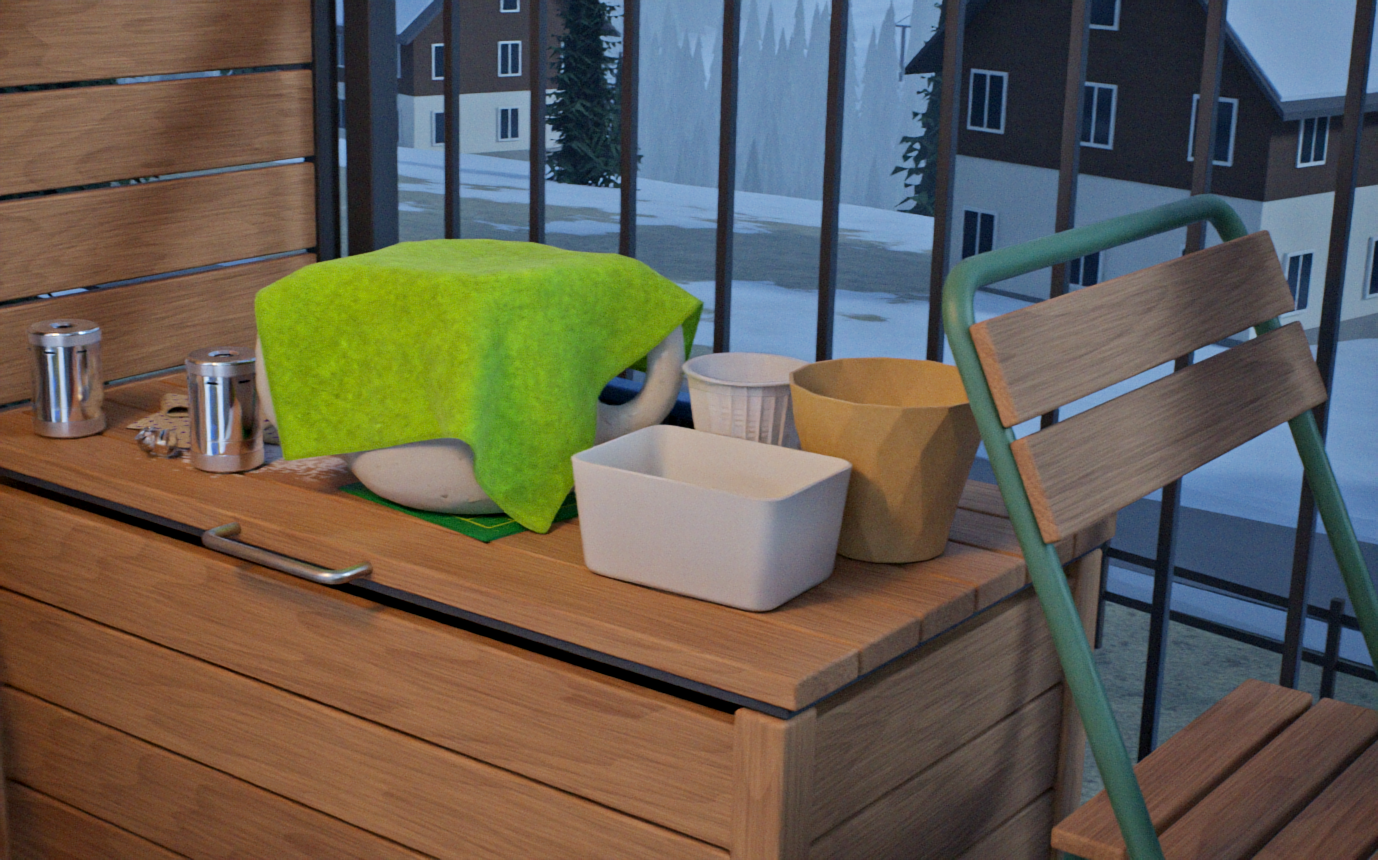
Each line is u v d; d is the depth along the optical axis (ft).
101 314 6.307
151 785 5.589
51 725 5.818
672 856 4.483
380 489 5.117
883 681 4.570
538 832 4.720
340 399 5.111
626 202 6.359
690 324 5.390
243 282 6.748
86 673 5.663
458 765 4.835
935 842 4.921
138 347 6.447
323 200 6.957
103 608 5.554
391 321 4.996
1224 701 4.794
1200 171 5.223
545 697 4.616
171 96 6.370
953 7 5.547
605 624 4.448
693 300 5.287
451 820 4.889
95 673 5.638
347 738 5.056
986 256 3.955
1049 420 5.630
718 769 4.352
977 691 4.955
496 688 4.705
